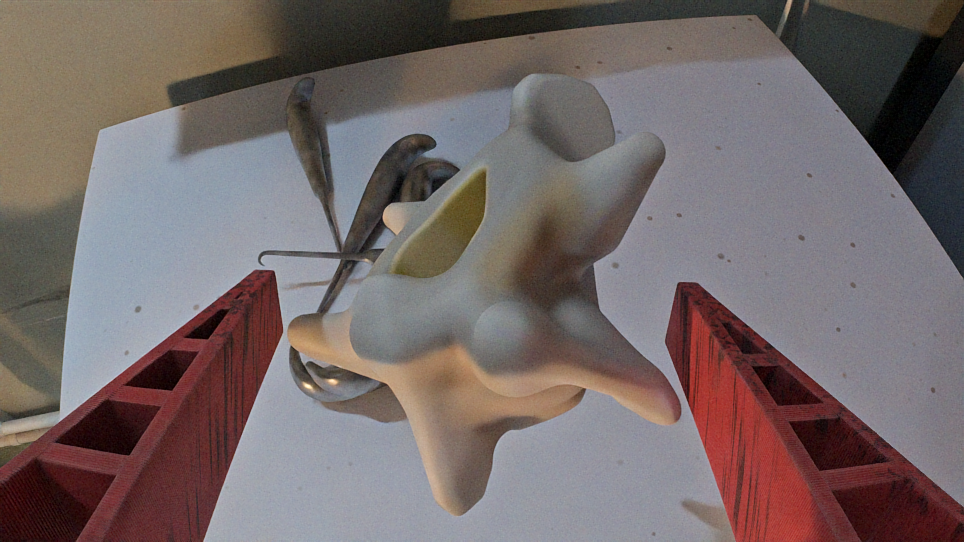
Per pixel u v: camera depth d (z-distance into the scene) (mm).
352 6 541
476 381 93
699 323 94
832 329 373
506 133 113
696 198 435
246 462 323
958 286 392
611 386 86
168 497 61
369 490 317
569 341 78
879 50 775
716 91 506
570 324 91
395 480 321
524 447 332
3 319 727
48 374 870
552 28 626
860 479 58
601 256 97
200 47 523
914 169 831
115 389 68
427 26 585
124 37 482
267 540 299
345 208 427
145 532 55
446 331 85
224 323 85
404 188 410
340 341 107
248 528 302
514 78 508
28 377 859
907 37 762
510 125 116
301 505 311
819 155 465
